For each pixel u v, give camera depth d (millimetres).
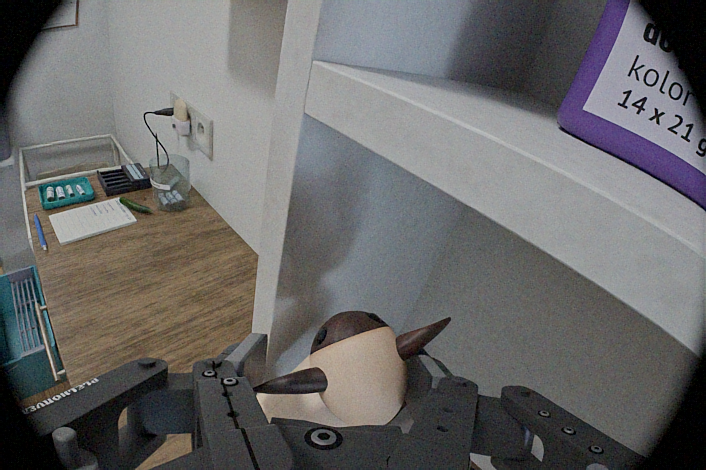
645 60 86
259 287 175
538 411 81
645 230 55
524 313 302
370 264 229
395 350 121
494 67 196
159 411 85
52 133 1112
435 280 364
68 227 574
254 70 500
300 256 161
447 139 79
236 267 616
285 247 148
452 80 164
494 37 175
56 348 1017
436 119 79
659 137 90
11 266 1219
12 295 1140
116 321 459
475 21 153
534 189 68
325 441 64
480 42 168
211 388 71
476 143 74
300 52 105
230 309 534
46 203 595
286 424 72
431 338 125
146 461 328
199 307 522
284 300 173
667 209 65
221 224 711
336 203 157
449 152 79
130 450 76
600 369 262
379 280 261
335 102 100
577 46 213
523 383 321
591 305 257
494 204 75
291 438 65
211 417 59
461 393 92
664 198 75
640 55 86
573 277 262
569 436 68
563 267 266
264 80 489
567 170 64
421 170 86
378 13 110
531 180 68
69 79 1058
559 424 74
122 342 436
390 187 187
